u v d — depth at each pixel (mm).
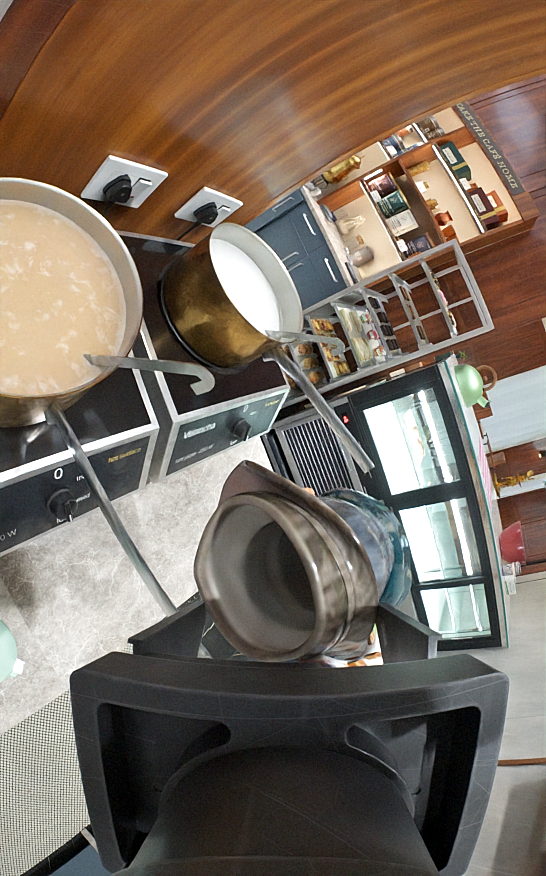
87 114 269
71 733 947
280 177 564
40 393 271
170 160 420
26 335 268
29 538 351
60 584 404
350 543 149
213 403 545
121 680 61
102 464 398
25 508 323
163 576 538
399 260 2200
